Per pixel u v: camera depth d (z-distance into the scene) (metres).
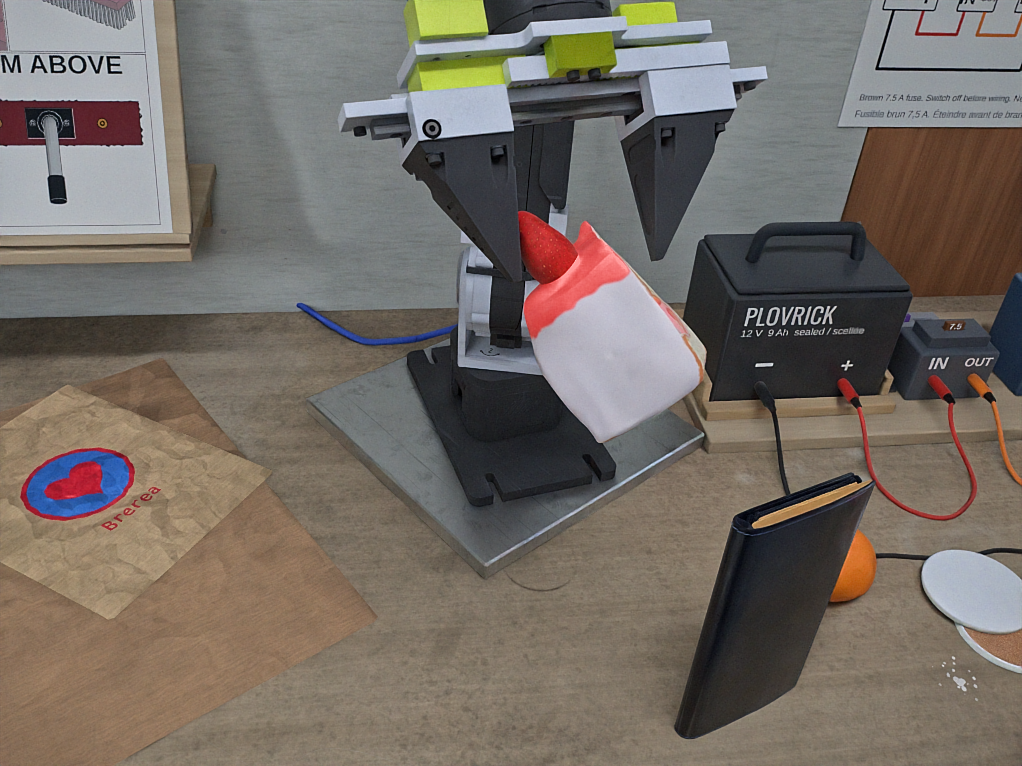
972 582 0.708
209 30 0.812
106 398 0.848
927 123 0.950
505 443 0.787
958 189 1.005
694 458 0.825
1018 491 0.812
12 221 0.737
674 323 0.391
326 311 0.985
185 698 0.604
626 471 0.782
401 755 0.582
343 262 0.965
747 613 0.534
